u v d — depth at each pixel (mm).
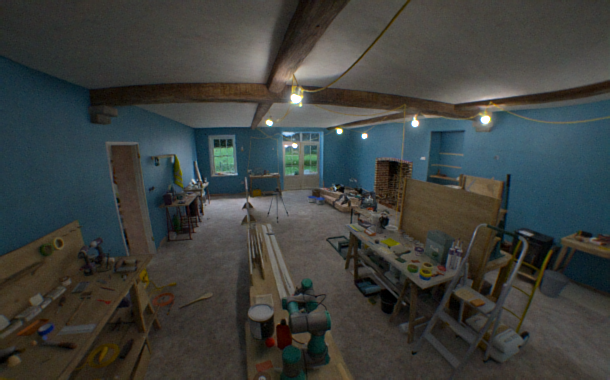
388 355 1857
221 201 7702
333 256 3793
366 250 3259
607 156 2146
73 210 1829
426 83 2364
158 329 2126
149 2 879
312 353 895
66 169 1748
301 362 900
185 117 5016
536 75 1595
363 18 1146
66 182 1746
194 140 7797
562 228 2618
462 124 4317
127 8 889
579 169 2384
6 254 1090
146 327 1847
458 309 2347
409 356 1820
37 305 1191
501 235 1918
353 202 6475
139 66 1683
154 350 1859
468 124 4174
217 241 4416
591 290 2319
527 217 3153
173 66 1798
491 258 1973
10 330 997
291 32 1214
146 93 2238
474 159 4133
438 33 1218
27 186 1313
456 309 2351
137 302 1760
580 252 2412
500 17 924
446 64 1723
